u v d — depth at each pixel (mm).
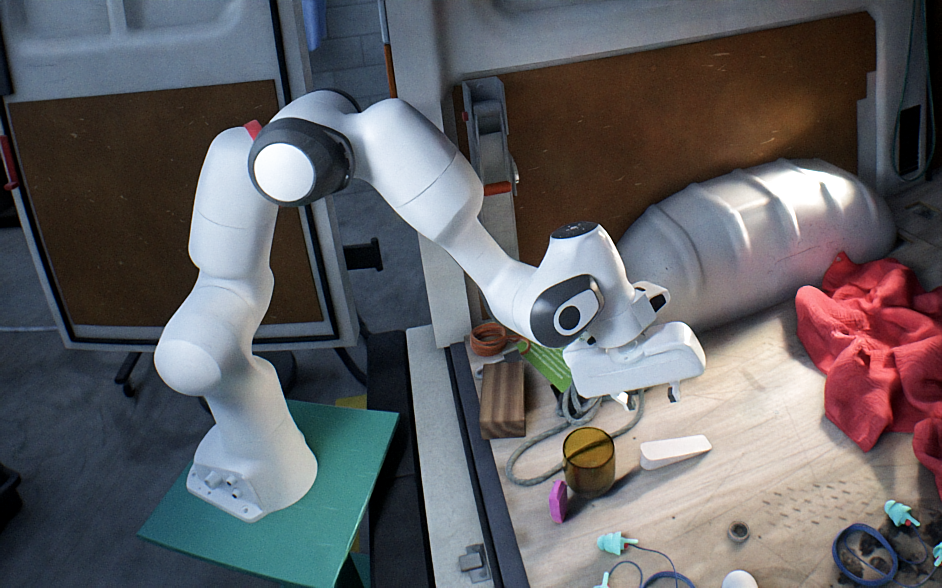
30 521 955
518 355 949
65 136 976
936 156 1401
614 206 1150
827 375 781
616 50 1130
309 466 706
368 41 3726
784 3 1214
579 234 695
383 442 779
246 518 614
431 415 875
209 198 603
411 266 2343
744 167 1219
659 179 1172
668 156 1175
